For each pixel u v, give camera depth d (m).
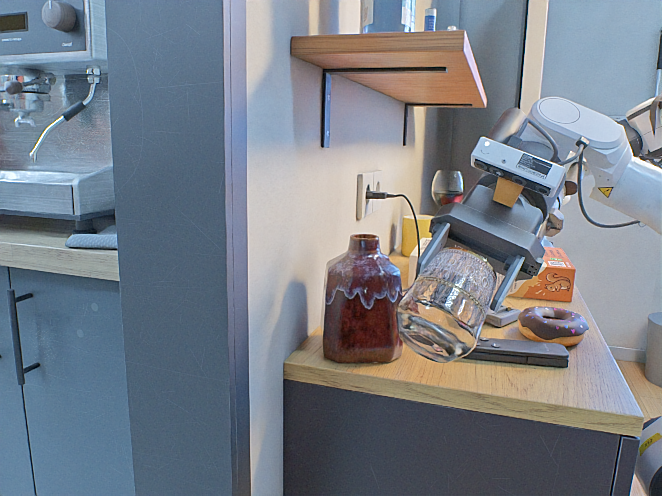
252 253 0.556
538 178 0.506
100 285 0.824
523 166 0.513
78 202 0.822
